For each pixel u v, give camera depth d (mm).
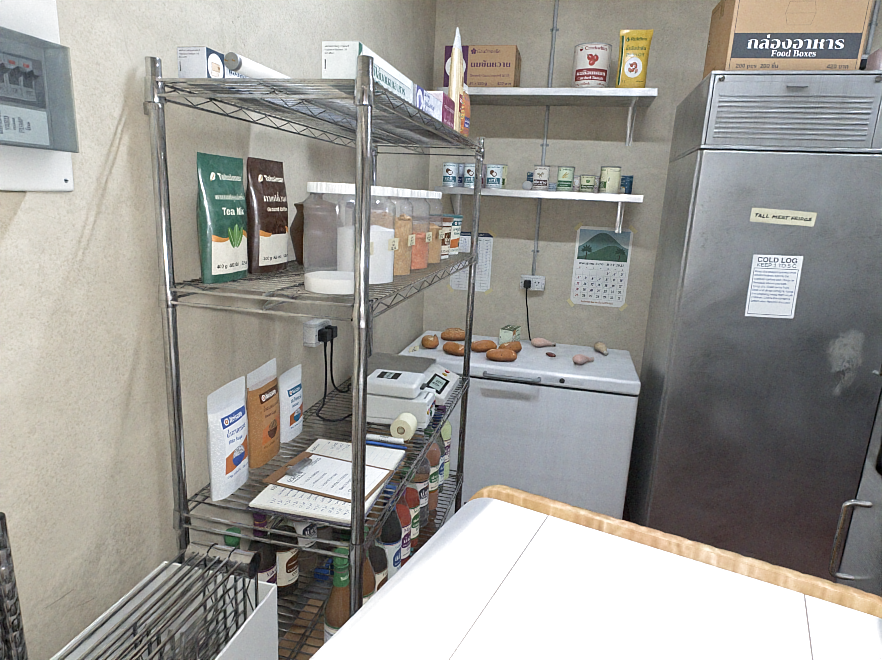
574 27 2571
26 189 709
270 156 1396
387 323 2438
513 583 614
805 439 2003
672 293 2139
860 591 630
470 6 2653
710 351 2014
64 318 870
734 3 1836
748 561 674
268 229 1225
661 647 535
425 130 1491
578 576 631
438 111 1413
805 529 2068
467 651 519
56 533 895
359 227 915
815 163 1819
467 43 2691
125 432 1016
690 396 2062
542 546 683
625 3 2505
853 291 1871
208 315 1217
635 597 602
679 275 2041
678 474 2133
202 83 972
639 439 2599
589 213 2725
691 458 2109
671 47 2500
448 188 2617
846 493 2009
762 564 669
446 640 530
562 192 2505
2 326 776
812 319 1917
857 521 921
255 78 903
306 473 1270
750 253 1918
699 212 1927
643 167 2628
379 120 1346
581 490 2359
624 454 2284
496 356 2377
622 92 2331
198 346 1195
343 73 916
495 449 2409
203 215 1039
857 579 905
